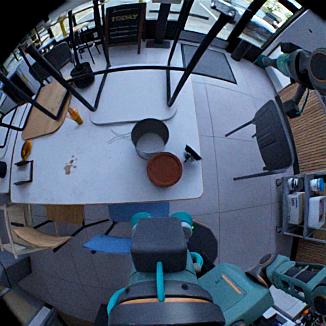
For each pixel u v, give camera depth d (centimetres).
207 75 146.9
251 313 25.2
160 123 41.6
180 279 6.7
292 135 162.3
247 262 137.6
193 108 54.9
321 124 103.2
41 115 36.1
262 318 26.1
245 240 138.5
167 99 49.5
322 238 104.2
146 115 48.8
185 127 53.2
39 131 36.0
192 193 51.5
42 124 36.5
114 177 45.6
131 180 46.9
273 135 71.7
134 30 87.6
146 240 6.9
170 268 6.8
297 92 12.3
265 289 28.0
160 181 35.0
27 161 33.0
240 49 139.3
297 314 54.2
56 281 81.3
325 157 108.1
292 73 10.5
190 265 8.7
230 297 31.2
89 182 43.1
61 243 38.1
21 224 44.1
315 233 118.7
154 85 50.6
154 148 49.6
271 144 76.7
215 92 146.7
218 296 34.2
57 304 70.7
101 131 45.4
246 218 140.6
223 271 45.6
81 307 84.0
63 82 18.8
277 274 26.3
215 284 40.7
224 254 131.4
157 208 76.4
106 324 62.9
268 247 146.7
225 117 145.5
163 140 50.4
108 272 103.0
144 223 8.6
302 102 124.5
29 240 29.2
